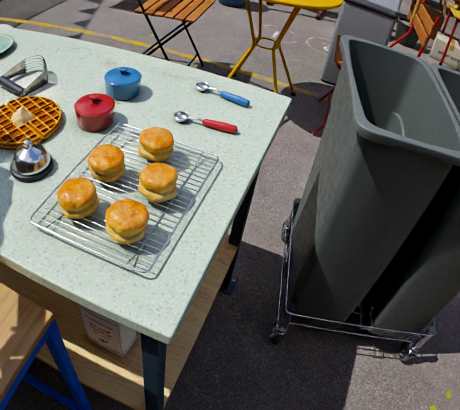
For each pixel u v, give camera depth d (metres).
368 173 0.899
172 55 2.720
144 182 0.691
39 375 1.187
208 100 0.988
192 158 0.834
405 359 1.401
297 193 1.975
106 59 1.061
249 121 0.954
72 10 3.124
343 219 1.008
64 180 0.715
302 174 2.076
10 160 0.748
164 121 0.904
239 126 0.934
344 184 0.947
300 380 1.347
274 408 1.265
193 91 1.006
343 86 1.068
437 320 1.596
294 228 1.522
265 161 2.096
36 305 0.661
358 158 0.885
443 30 3.745
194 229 0.712
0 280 1.130
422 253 1.085
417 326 1.307
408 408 1.310
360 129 0.813
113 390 0.989
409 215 0.968
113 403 1.184
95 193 0.660
